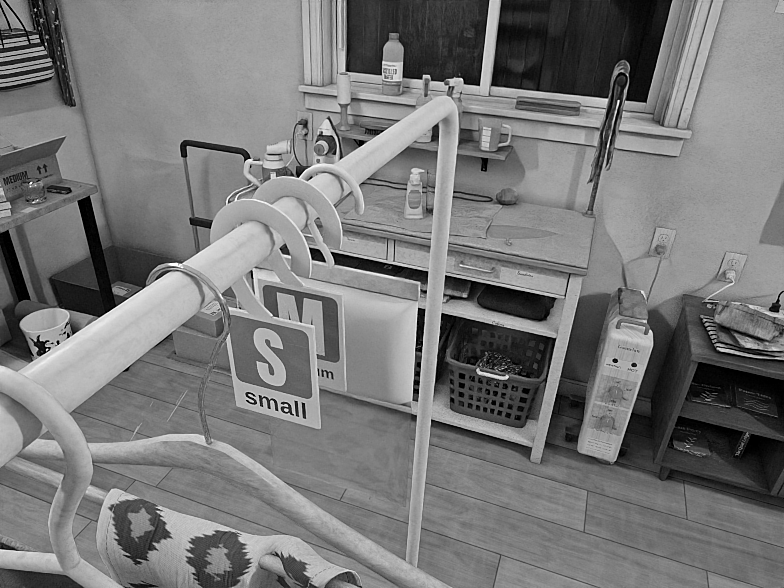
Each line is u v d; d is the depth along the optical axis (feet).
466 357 8.408
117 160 9.533
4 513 6.460
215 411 8.009
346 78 7.134
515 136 7.131
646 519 6.727
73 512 0.777
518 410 7.810
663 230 7.023
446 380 8.324
